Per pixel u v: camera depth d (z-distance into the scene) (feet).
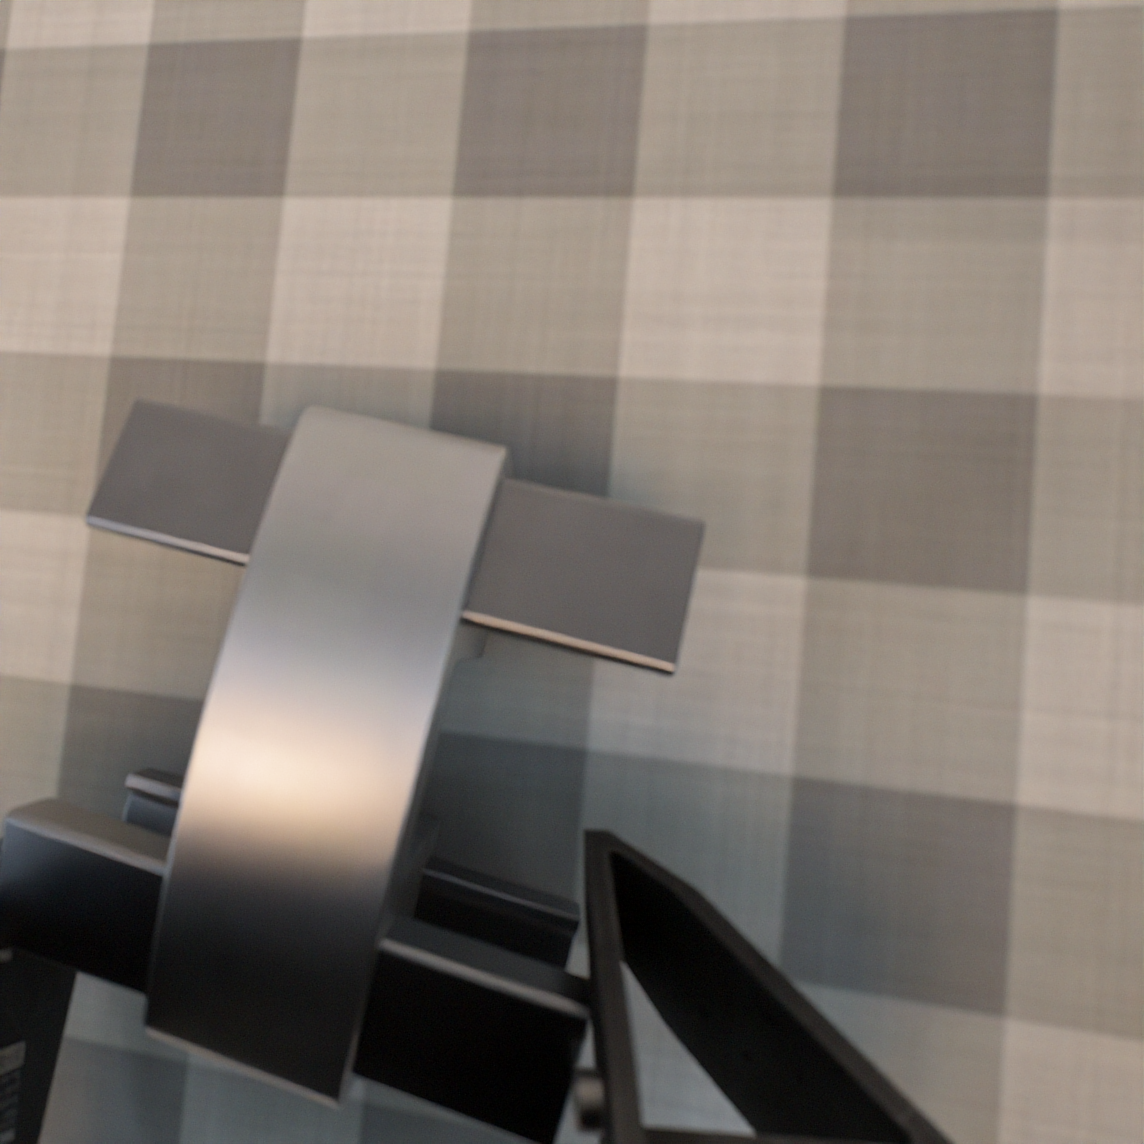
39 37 0.538
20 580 0.509
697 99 0.455
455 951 0.314
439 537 0.311
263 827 0.305
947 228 0.425
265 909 0.306
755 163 0.446
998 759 0.402
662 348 0.448
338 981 0.302
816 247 0.437
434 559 0.308
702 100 0.454
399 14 0.492
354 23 0.497
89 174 0.523
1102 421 0.405
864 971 0.406
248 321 0.494
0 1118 0.357
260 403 0.489
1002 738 0.403
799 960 0.412
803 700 0.421
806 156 0.441
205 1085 0.463
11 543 0.513
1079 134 0.417
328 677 0.304
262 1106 0.456
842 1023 0.406
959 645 0.409
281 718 0.306
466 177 0.476
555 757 0.441
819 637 0.422
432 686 0.298
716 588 0.433
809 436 0.430
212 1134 0.460
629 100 0.462
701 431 0.440
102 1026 0.477
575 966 0.431
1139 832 0.389
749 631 0.428
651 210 0.455
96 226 0.519
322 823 0.300
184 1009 0.321
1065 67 0.421
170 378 0.501
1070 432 0.407
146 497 0.345
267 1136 0.454
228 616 0.482
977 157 0.425
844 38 0.443
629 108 0.461
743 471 0.435
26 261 0.526
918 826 0.406
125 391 0.506
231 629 0.314
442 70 0.484
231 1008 0.315
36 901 0.345
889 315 0.427
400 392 0.473
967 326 0.420
